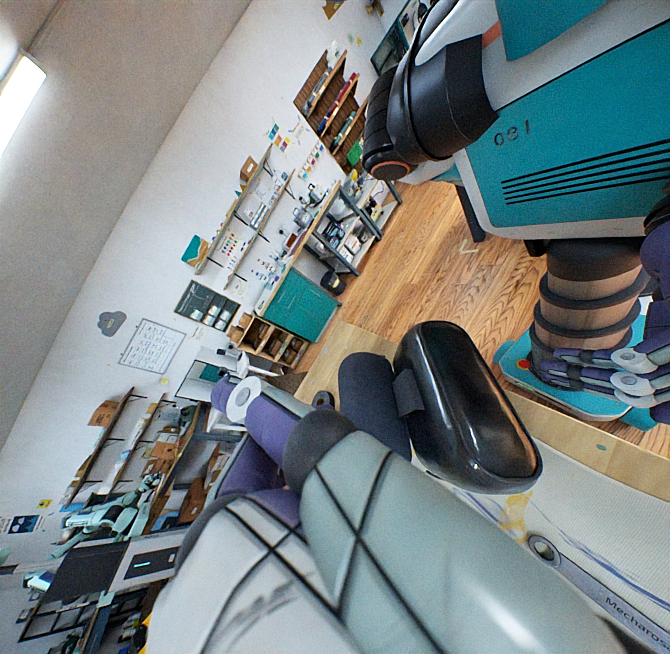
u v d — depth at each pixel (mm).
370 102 235
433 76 150
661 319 126
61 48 715
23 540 1908
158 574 1296
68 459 1910
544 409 226
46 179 933
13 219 890
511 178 192
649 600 132
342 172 2394
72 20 695
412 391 240
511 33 110
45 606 2001
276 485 70
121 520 1373
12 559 1904
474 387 203
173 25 1076
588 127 130
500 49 122
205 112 1629
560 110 131
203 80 1558
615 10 87
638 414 498
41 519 1938
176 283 1921
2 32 559
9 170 780
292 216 2269
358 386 302
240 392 62
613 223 175
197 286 2007
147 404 2129
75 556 1095
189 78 1428
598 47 100
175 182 1682
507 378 744
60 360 1663
